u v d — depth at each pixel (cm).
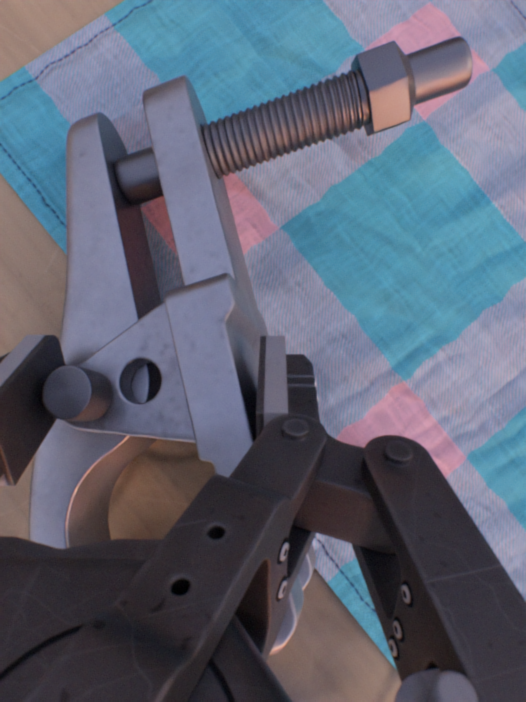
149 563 6.2
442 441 17.9
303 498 8.3
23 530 16.7
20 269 17.6
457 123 19.2
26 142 17.9
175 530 6.7
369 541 9.1
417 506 7.6
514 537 17.8
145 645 5.1
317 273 18.2
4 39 18.4
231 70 18.8
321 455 8.9
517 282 18.8
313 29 19.2
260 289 18.0
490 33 19.8
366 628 17.0
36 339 12.8
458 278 18.6
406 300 18.4
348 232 18.5
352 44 19.3
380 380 18.0
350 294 18.2
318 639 17.0
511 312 18.6
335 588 17.1
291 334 17.9
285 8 19.2
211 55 18.8
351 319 18.1
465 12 19.8
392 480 8.1
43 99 18.1
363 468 8.7
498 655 5.7
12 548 7.3
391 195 18.7
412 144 19.0
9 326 17.3
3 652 5.8
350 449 9.5
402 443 8.7
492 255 18.8
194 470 17.3
